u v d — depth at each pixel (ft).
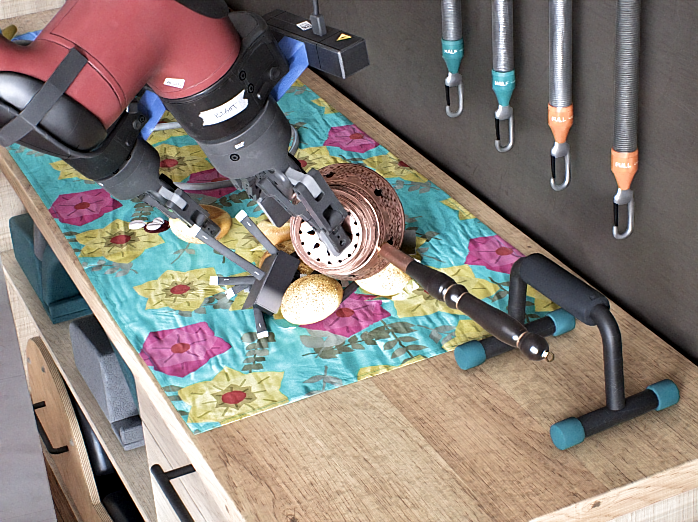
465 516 4.447
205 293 5.716
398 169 6.567
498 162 6.148
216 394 5.102
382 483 4.613
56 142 3.597
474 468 4.649
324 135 6.940
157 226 6.190
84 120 3.607
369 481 4.626
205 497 5.270
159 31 3.721
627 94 4.789
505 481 4.582
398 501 4.530
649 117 5.041
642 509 4.700
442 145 6.600
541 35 5.559
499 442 4.759
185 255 5.997
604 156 5.372
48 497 4.697
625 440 4.725
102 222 6.303
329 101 7.299
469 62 6.153
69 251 6.099
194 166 6.734
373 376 5.141
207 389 5.133
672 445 4.686
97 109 3.634
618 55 4.742
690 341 5.170
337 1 7.271
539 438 4.764
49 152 3.669
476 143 6.288
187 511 5.061
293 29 4.236
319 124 7.055
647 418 4.820
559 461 4.652
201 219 5.784
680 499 4.758
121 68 3.654
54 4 12.497
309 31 4.205
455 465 4.669
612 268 5.527
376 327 5.416
